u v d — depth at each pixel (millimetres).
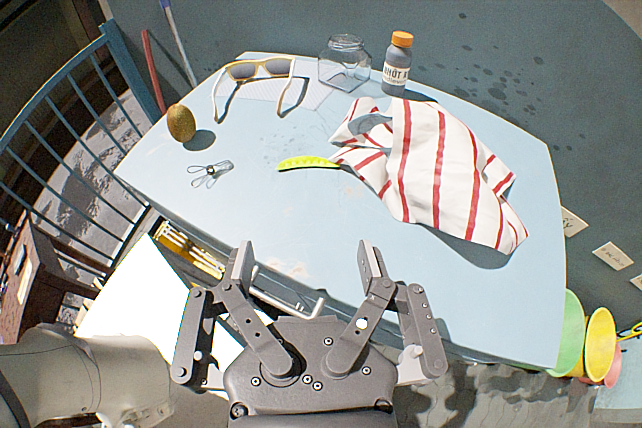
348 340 100
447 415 751
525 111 339
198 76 653
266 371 90
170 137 336
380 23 344
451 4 252
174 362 84
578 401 596
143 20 452
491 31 255
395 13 313
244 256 147
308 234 253
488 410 730
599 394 536
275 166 297
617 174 262
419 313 118
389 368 94
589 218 404
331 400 81
